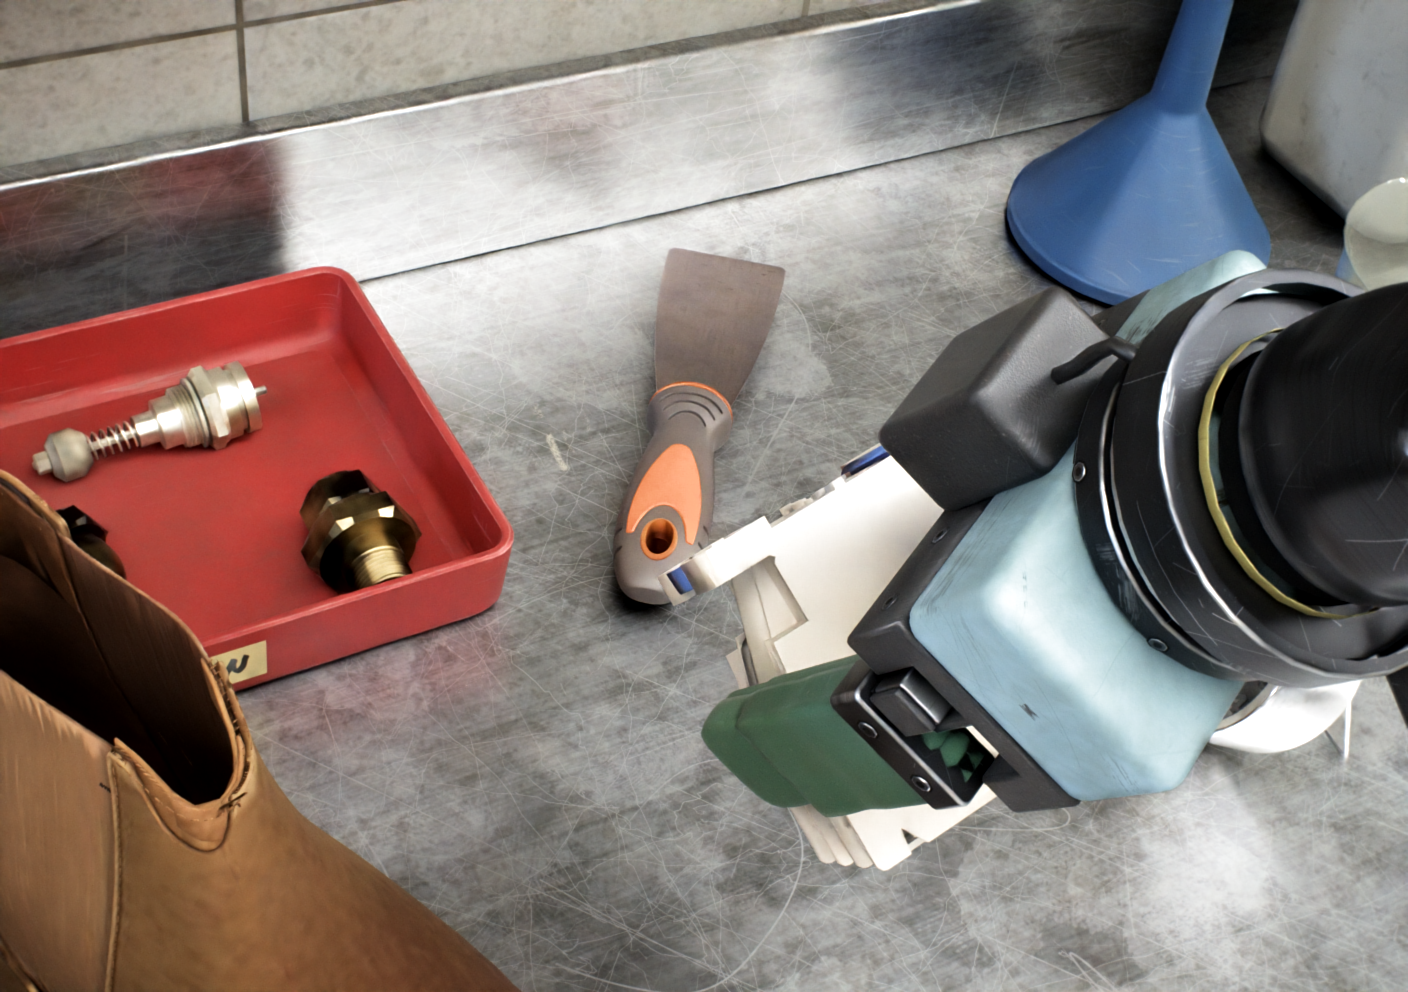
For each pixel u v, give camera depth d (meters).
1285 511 0.306
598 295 0.837
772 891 0.630
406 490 0.737
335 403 0.767
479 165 0.815
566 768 0.657
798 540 0.444
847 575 0.446
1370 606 0.332
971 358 0.364
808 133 0.892
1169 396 0.317
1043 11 0.911
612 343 0.816
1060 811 0.665
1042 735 0.349
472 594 0.685
